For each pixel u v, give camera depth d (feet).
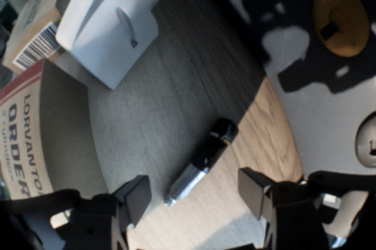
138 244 0.244
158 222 0.295
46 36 0.319
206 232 0.289
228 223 0.304
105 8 0.247
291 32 0.301
